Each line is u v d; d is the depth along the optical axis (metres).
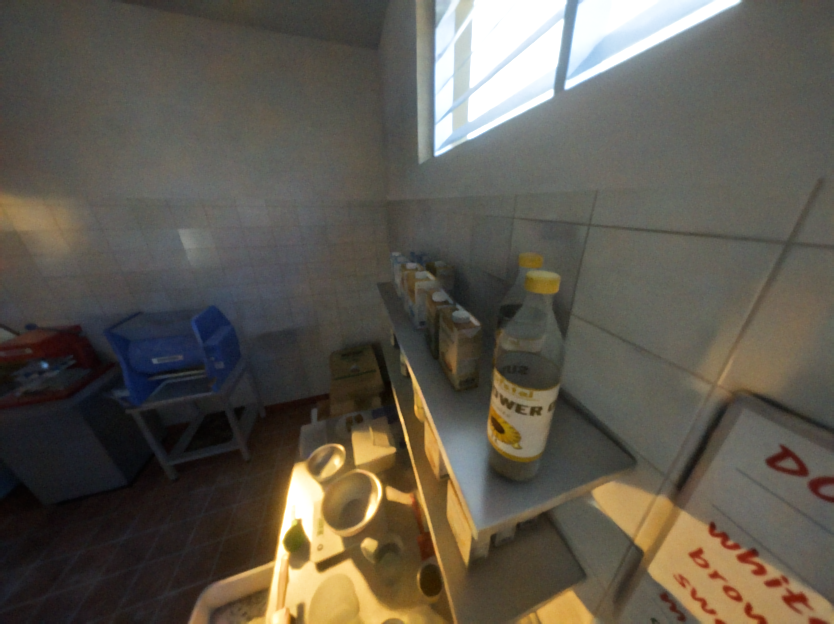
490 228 0.663
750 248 0.238
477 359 0.477
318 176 1.979
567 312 0.453
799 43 0.201
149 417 2.083
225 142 1.739
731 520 0.260
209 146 1.720
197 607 0.861
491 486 0.327
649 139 0.305
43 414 1.488
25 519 1.688
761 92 0.222
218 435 2.071
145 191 1.698
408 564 0.813
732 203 0.246
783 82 0.210
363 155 2.025
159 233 1.796
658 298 0.315
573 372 0.456
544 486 0.327
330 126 1.892
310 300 2.291
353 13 1.467
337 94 1.839
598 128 0.362
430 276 0.710
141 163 1.646
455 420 0.426
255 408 2.346
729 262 0.252
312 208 2.042
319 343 2.461
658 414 0.330
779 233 0.221
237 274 2.037
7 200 1.521
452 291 0.850
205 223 1.858
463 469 0.348
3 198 1.513
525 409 0.284
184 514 1.721
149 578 1.428
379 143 2.031
